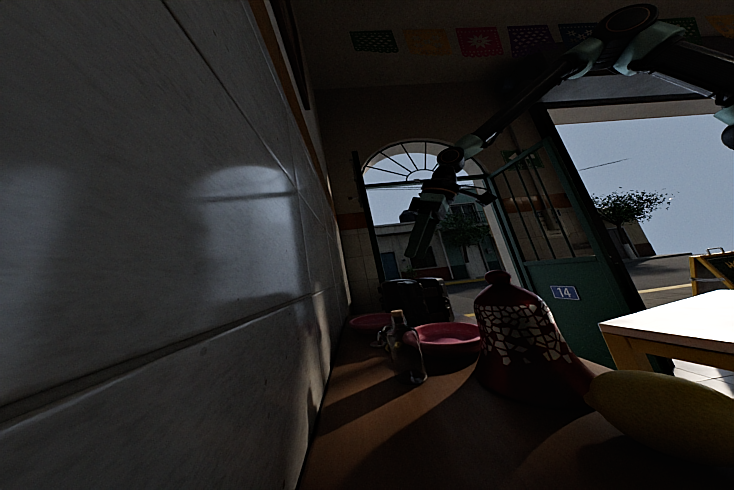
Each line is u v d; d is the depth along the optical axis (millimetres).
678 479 115
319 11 1267
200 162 106
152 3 94
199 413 77
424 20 1377
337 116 1721
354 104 1759
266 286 154
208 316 92
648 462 126
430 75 1776
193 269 88
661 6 1459
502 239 1648
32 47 51
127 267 63
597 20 1501
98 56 66
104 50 69
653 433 122
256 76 226
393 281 589
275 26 459
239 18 207
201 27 132
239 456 93
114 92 69
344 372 293
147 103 81
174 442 66
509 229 1507
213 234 106
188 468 69
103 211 60
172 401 68
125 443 54
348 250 1437
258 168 182
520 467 132
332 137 1668
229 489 84
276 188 221
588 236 1057
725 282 1416
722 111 268
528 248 1498
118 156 67
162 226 78
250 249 140
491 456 141
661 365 896
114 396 54
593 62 325
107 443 51
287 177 277
